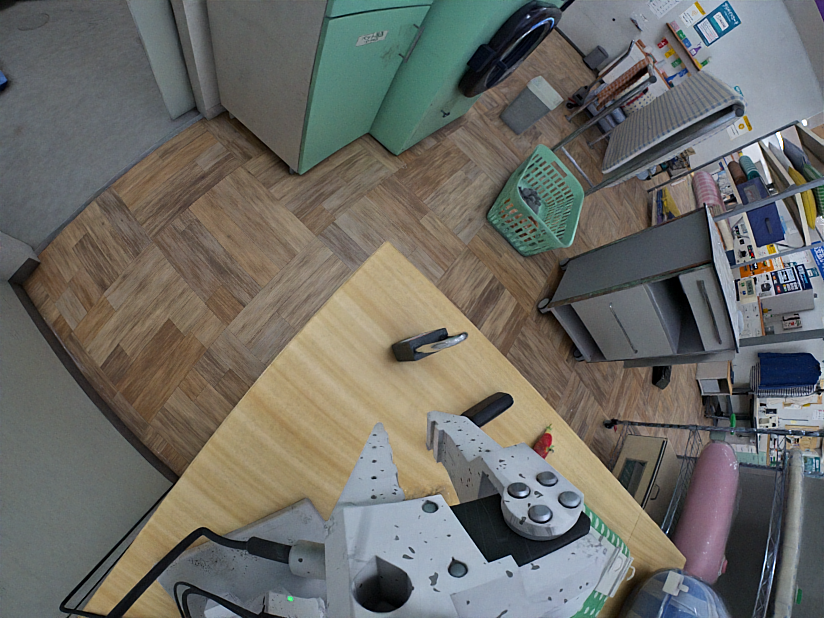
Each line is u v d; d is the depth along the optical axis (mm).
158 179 781
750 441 2187
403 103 935
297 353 246
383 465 93
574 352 1450
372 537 54
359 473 87
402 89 882
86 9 601
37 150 534
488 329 1239
